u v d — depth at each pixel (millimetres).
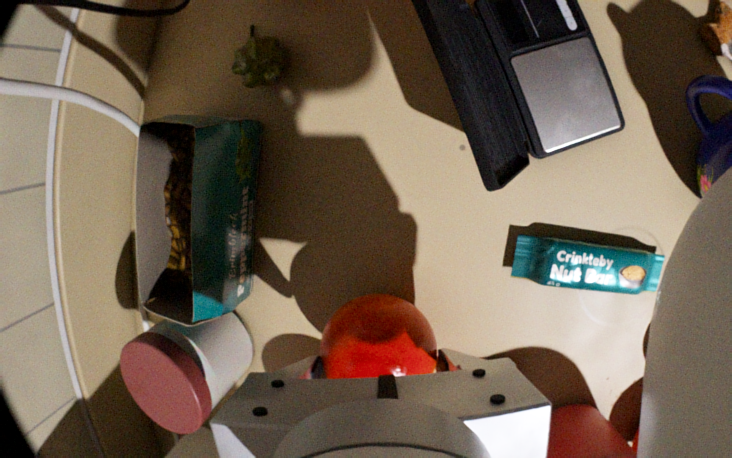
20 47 141
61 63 189
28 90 110
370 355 224
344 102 276
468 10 243
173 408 227
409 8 259
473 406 137
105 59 230
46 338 211
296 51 274
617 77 249
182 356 229
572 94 242
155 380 224
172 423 231
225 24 275
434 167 277
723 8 209
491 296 288
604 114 241
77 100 156
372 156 281
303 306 307
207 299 241
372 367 223
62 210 220
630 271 252
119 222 298
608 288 257
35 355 194
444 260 287
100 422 264
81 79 210
